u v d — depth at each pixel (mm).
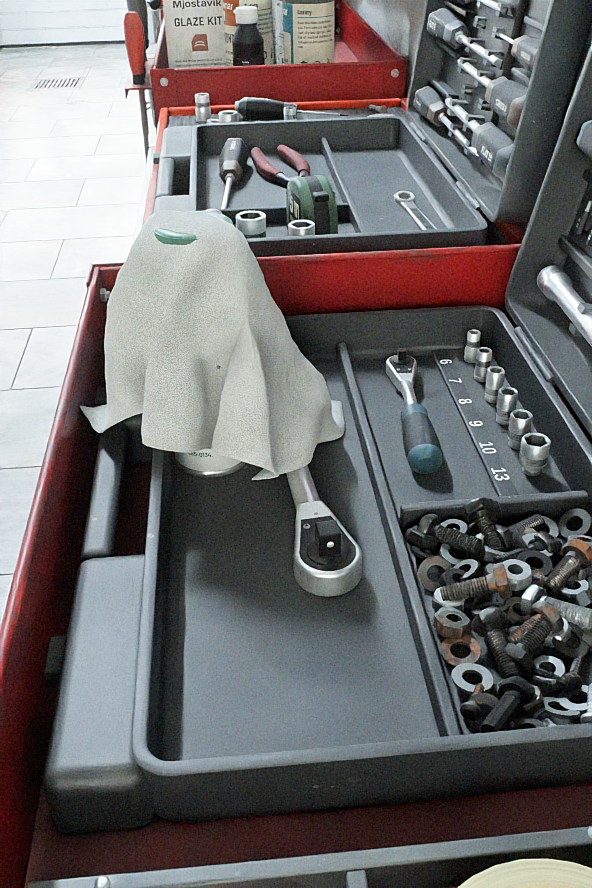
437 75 1110
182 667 452
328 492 574
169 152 1017
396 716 424
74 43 6216
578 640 452
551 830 379
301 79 1378
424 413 618
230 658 457
